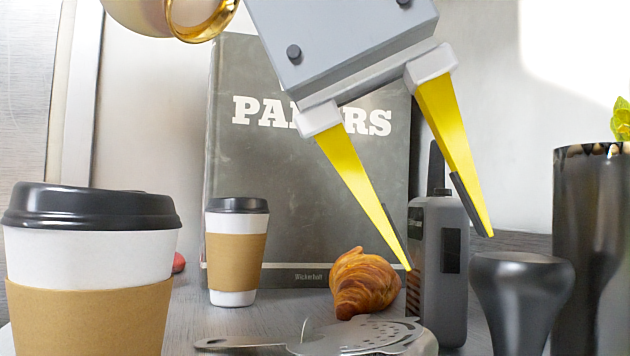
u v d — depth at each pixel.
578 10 0.372
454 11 0.572
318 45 0.187
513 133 0.453
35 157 0.712
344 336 0.304
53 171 0.720
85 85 0.722
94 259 0.154
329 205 0.578
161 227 0.169
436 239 0.344
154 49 0.761
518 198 0.441
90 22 0.726
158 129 0.758
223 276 0.444
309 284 0.567
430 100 0.202
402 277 0.598
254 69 0.560
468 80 0.534
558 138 0.394
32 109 0.713
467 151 0.200
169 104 0.763
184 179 0.765
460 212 0.345
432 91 0.202
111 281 0.157
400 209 0.601
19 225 0.151
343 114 0.586
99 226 0.153
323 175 0.577
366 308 0.422
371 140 0.594
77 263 0.152
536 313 0.188
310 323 0.319
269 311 0.442
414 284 0.366
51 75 0.721
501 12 0.479
